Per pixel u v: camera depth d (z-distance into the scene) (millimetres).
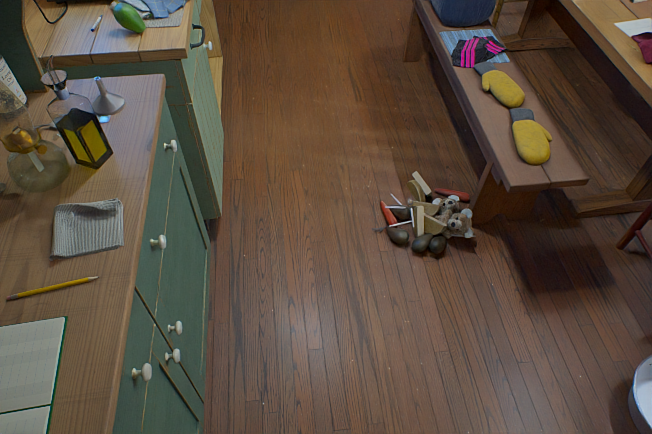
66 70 1415
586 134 2478
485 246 2032
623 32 1680
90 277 902
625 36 1664
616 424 1579
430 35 2405
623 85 2198
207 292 1756
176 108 1563
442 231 2012
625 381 1669
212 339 1767
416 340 1765
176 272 1348
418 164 2341
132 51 1393
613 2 1813
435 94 2690
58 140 1150
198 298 1623
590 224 2107
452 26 2277
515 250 2019
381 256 1999
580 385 1660
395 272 1950
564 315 1829
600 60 2339
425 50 2836
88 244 951
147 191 1065
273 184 2256
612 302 1864
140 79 1305
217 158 2042
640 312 1837
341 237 2061
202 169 1788
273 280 1926
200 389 1491
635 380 1540
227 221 2116
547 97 2673
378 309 1844
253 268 1962
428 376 1680
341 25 3152
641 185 2018
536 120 1858
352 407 1614
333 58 2912
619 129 2503
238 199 2198
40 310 865
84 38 1434
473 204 2007
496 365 1705
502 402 1624
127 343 893
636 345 1752
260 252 2012
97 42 1421
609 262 1981
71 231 971
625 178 2281
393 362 1712
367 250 2018
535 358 1722
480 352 1736
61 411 754
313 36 3067
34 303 874
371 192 2225
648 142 2440
